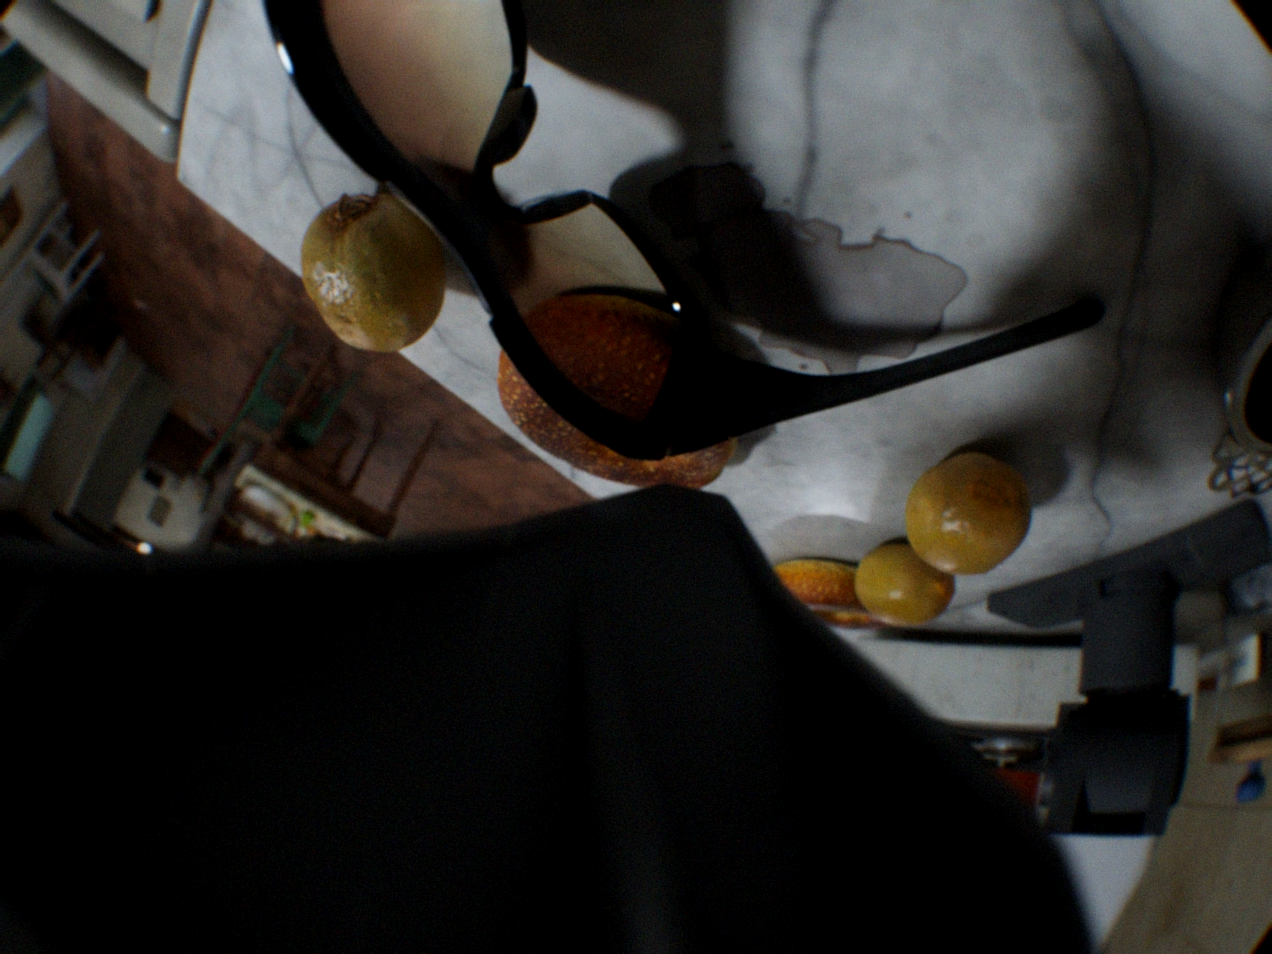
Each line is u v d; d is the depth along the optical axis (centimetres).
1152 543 13.6
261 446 269.1
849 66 6.1
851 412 15.9
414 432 283.4
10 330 122.2
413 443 302.4
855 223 9.5
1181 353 6.8
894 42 5.3
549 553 5.2
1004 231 7.7
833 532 25.0
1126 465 11.4
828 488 21.1
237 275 169.6
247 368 275.5
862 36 5.4
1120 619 14.7
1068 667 24.9
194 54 6.5
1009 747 32.1
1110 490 12.9
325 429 341.1
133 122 8.4
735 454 21.1
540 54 7.7
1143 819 8.1
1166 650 12.1
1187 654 17.1
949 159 7.0
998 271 8.7
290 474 194.9
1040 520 16.7
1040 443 13.0
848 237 10.0
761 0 5.5
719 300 13.5
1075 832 11.2
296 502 194.9
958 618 31.3
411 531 630.0
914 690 33.0
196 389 378.9
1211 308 5.0
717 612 5.1
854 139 7.6
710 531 6.6
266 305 189.5
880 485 19.3
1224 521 9.1
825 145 8.0
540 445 19.4
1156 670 12.0
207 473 629.2
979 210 7.7
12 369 144.4
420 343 20.5
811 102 7.2
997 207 7.3
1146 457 10.5
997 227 7.8
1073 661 24.8
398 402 249.6
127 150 89.7
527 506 345.8
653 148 9.5
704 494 7.8
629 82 8.0
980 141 6.2
